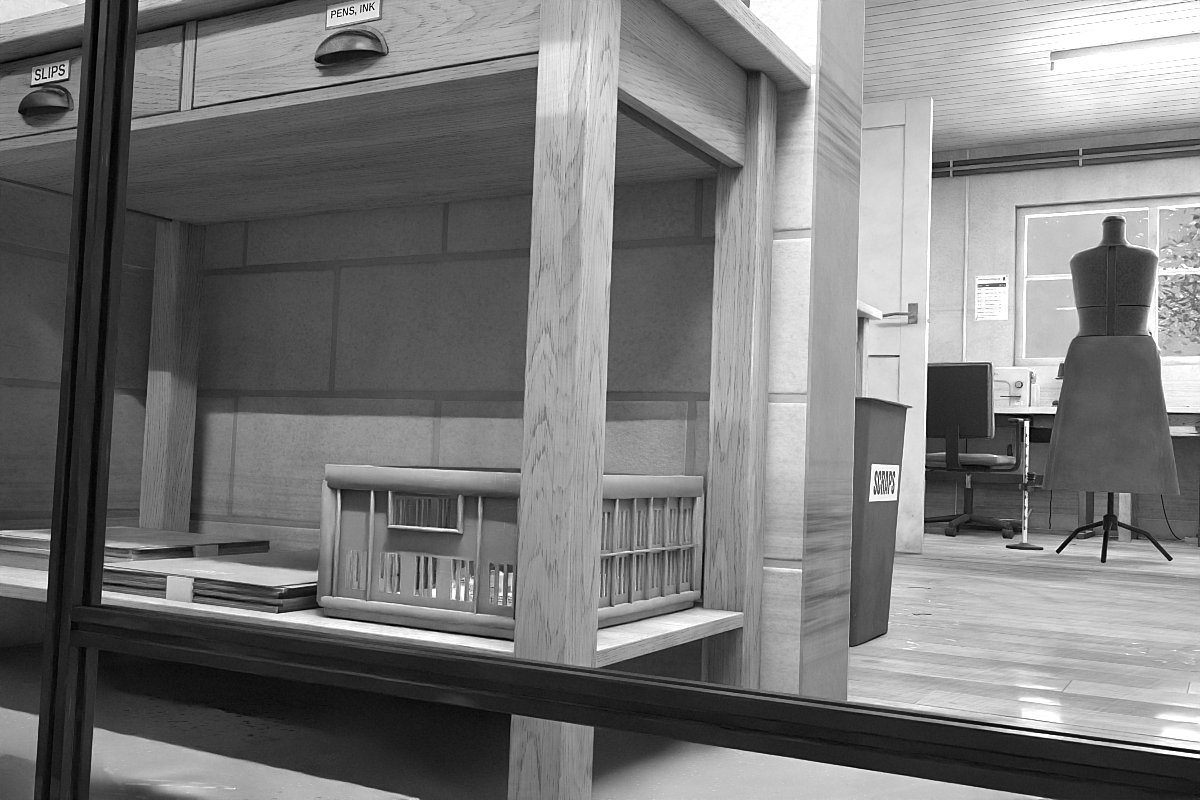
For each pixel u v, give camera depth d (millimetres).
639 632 1256
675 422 1643
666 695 722
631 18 1222
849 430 1701
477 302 1824
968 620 2790
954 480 7383
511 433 1777
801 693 1525
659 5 1280
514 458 1771
